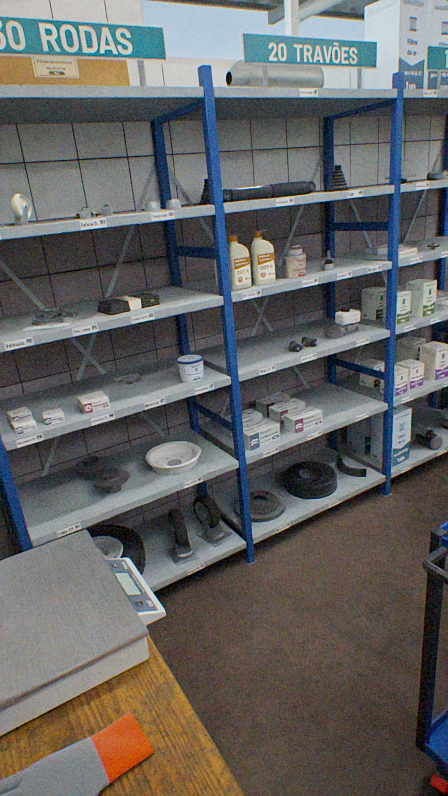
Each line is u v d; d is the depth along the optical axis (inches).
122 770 26.83
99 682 32.03
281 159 93.48
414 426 116.70
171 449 89.25
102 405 71.01
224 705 67.41
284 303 102.92
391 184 86.05
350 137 100.06
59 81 57.89
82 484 82.22
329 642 75.13
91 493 79.34
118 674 32.88
